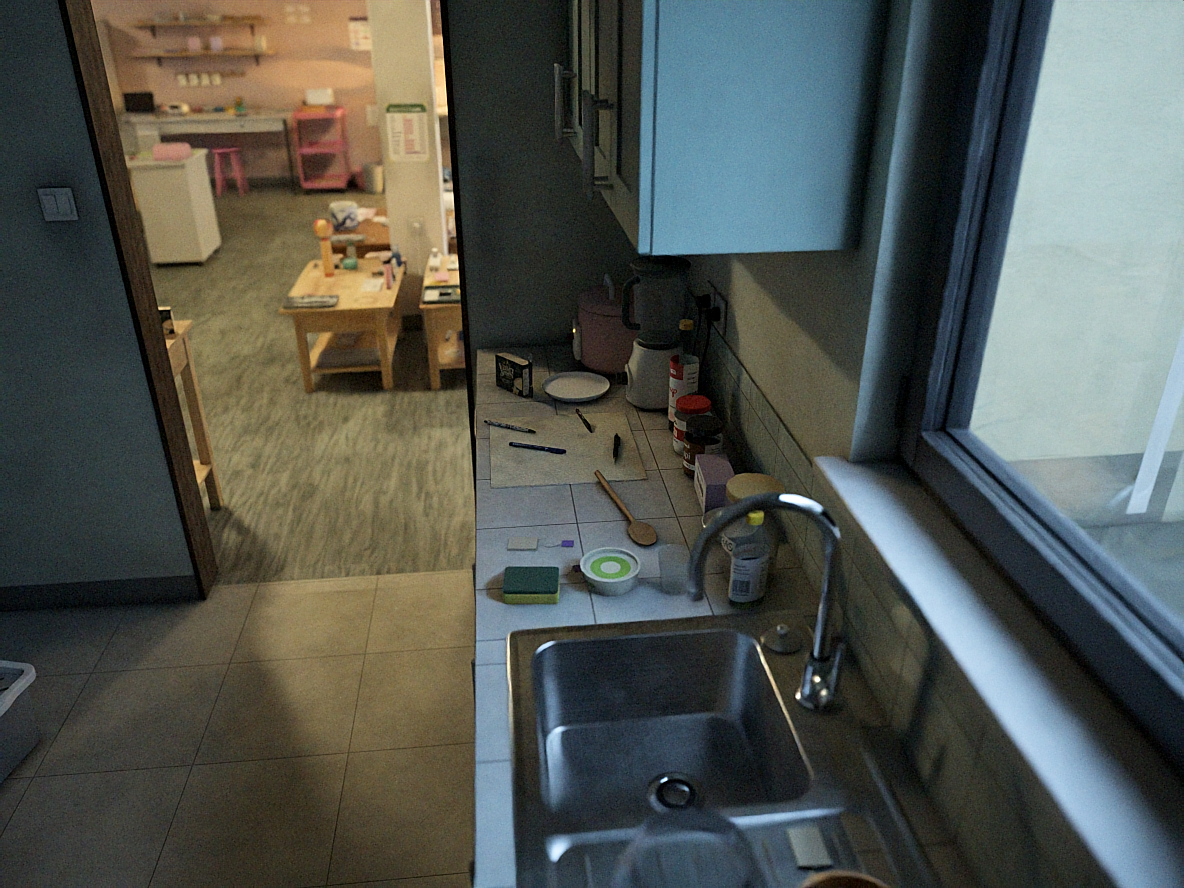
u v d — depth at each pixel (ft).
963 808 3.535
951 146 3.747
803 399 5.255
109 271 8.044
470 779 7.475
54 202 7.687
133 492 9.041
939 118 3.872
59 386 8.464
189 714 8.145
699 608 5.015
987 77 3.491
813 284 4.986
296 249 22.955
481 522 5.833
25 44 7.166
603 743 4.858
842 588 4.725
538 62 7.675
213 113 28.563
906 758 4.023
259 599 9.701
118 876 6.629
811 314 5.044
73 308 8.154
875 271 4.162
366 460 12.583
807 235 4.280
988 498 3.631
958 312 3.932
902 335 4.319
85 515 9.095
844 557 4.674
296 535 10.847
